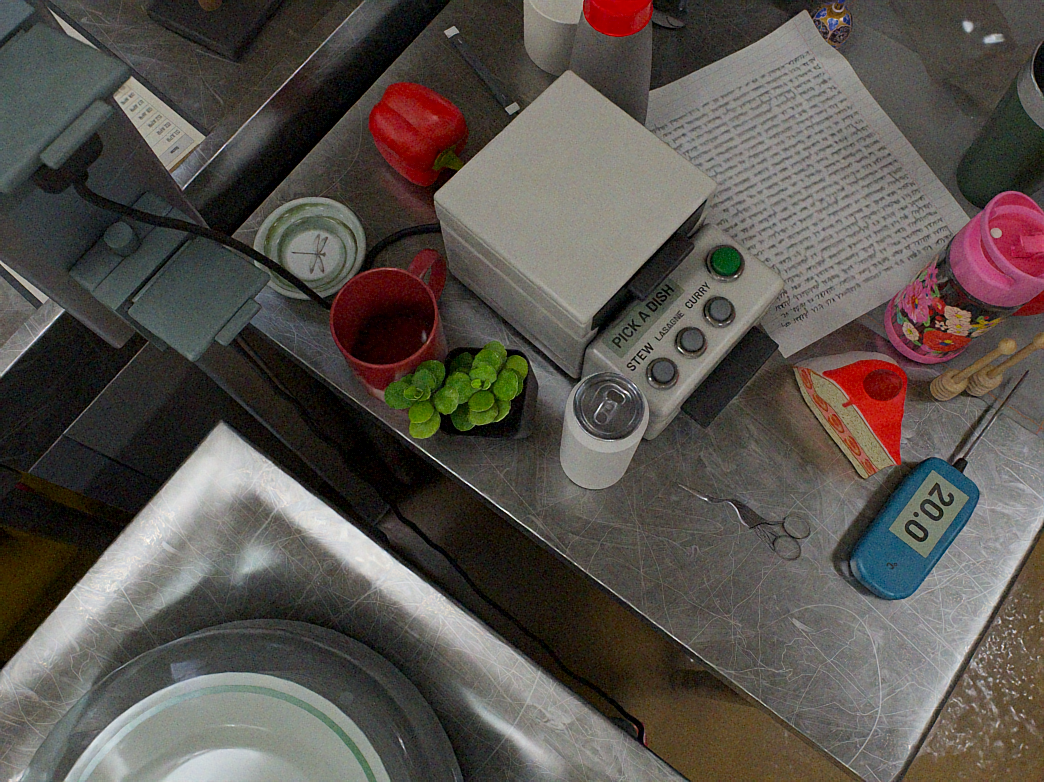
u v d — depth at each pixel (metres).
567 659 1.535
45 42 0.360
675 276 0.673
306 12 0.878
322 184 0.798
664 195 0.640
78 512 0.978
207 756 0.628
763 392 0.737
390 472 1.635
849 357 0.702
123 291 0.542
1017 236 0.604
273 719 0.622
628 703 1.513
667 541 0.700
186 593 0.710
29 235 0.506
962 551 0.697
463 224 0.638
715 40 0.842
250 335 0.971
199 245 0.546
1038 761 1.482
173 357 0.868
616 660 1.534
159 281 0.541
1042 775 1.476
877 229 0.780
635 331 0.659
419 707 0.683
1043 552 1.586
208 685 0.628
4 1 0.375
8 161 0.328
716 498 0.706
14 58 0.361
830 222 0.782
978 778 1.475
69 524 0.952
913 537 0.680
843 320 0.754
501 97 0.816
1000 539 0.700
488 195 0.640
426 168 0.757
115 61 0.340
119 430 0.864
